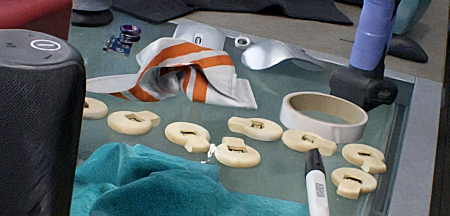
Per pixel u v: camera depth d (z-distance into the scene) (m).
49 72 0.476
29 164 0.483
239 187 1.280
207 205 0.678
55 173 0.496
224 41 1.101
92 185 0.745
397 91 1.065
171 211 0.666
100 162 0.732
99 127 1.301
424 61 1.243
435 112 1.068
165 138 1.282
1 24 0.674
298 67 1.185
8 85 0.468
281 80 1.218
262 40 1.120
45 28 0.736
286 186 1.263
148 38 1.219
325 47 1.225
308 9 1.371
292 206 0.777
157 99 0.935
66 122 0.489
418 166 0.910
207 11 1.281
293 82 1.215
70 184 0.516
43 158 0.486
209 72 0.989
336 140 0.926
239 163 0.827
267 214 0.756
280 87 1.221
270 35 1.230
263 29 1.249
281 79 1.217
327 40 1.257
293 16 1.327
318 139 0.906
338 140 0.927
